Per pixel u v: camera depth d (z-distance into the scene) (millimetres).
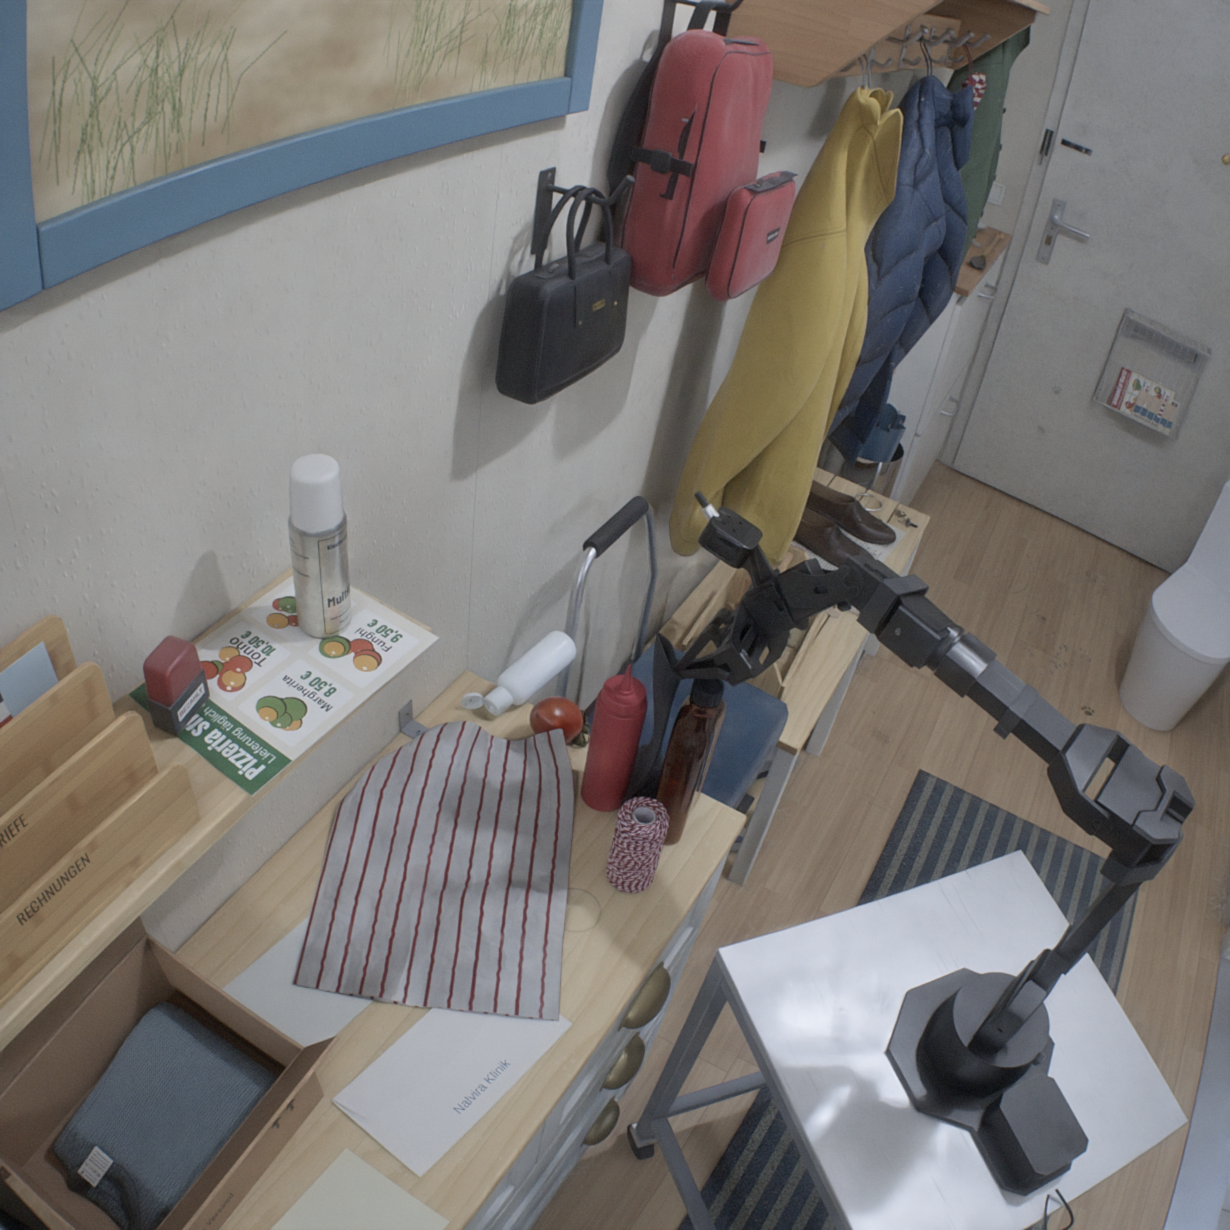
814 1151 899
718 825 1111
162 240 545
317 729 698
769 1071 987
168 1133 702
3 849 500
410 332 839
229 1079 741
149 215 503
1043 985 862
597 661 1713
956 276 1732
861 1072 974
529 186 891
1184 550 3108
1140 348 2752
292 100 566
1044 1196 856
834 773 2295
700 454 1485
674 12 945
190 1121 709
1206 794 2374
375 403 842
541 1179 1155
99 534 610
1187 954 1962
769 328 1294
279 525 795
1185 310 2673
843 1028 1015
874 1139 911
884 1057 990
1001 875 1200
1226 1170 1513
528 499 1203
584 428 1256
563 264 940
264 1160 722
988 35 1582
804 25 1014
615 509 1479
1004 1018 876
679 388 1497
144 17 425
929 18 1434
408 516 975
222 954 894
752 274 1045
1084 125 2525
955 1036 936
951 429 3407
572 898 1013
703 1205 1303
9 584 549
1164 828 693
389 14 595
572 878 1032
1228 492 2397
